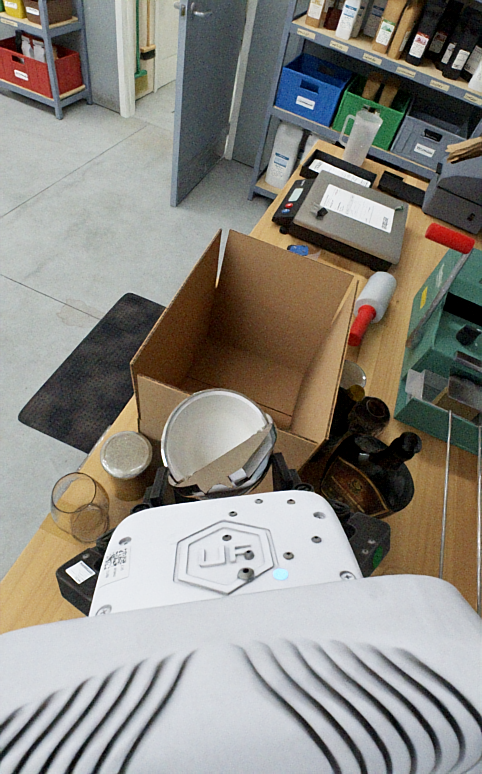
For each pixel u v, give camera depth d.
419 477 0.728
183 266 2.280
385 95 2.305
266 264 0.638
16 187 2.383
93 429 1.589
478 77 1.954
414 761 0.052
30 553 0.530
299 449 0.442
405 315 0.996
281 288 0.661
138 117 3.227
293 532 0.152
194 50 1.993
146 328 1.946
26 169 2.508
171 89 3.686
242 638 0.056
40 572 0.520
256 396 0.747
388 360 0.889
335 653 0.053
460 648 0.053
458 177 1.212
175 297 0.497
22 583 0.509
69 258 2.128
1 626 0.479
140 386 0.442
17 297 1.904
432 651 0.052
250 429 0.305
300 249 0.960
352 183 1.206
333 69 2.461
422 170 2.296
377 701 0.051
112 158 2.788
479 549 0.562
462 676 0.050
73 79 2.979
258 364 0.793
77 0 2.645
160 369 0.535
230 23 2.264
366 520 0.189
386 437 0.765
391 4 1.871
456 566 0.644
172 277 2.209
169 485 0.238
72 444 1.542
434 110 2.426
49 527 0.552
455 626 0.056
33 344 1.771
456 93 1.984
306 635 0.056
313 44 2.405
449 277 0.755
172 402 0.448
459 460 0.770
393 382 0.853
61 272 2.058
